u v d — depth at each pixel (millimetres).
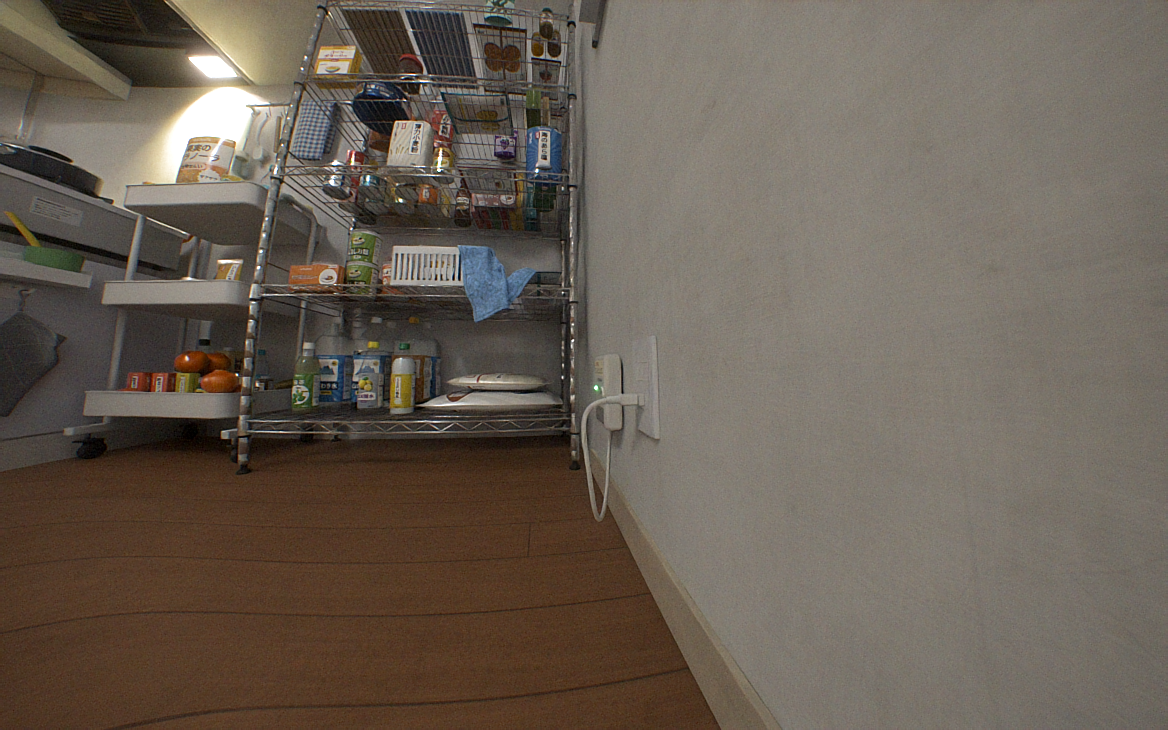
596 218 684
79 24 837
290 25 869
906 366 91
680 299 265
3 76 914
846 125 108
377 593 291
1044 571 56
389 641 233
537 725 172
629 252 422
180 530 359
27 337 537
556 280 838
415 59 802
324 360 813
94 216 651
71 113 942
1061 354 55
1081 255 52
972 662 66
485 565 352
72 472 522
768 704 137
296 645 216
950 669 70
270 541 364
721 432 201
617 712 180
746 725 142
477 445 945
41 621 216
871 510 100
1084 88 51
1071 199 53
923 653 77
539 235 1179
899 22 83
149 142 978
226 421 928
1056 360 56
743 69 168
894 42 86
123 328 675
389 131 981
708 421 218
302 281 732
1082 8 52
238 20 824
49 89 930
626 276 438
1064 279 55
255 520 414
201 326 947
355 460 755
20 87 920
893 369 95
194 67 971
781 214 147
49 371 576
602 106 608
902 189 90
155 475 540
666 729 167
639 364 356
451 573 334
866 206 103
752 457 169
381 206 933
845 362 114
